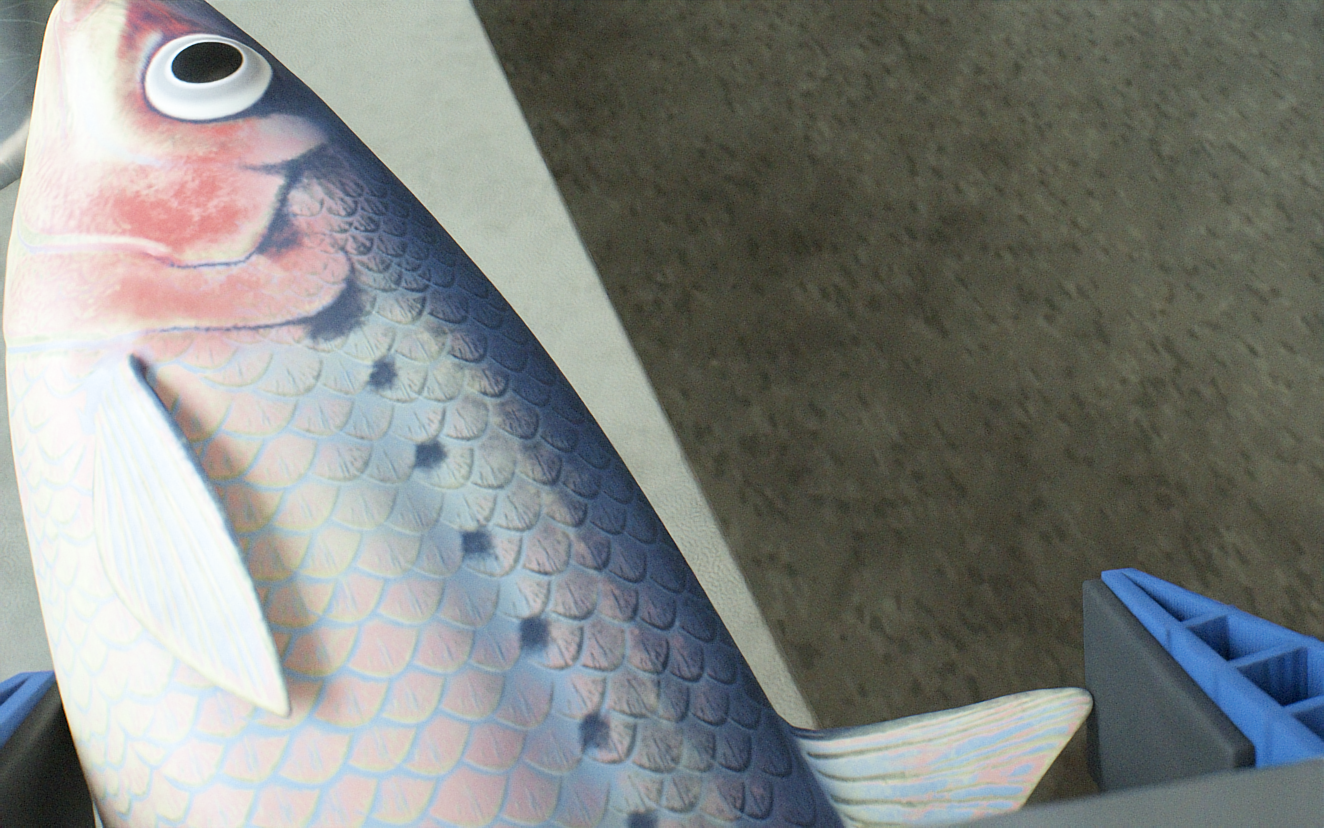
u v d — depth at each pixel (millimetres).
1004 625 1094
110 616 98
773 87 1544
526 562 109
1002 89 1564
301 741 94
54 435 106
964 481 1191
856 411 1238
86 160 123
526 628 106
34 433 107
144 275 114
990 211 1427
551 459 118
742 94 1532
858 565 1126
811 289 1338
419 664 100
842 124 1508
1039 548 1147
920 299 1337
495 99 248
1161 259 1392
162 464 102
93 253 116
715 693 111
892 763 115
